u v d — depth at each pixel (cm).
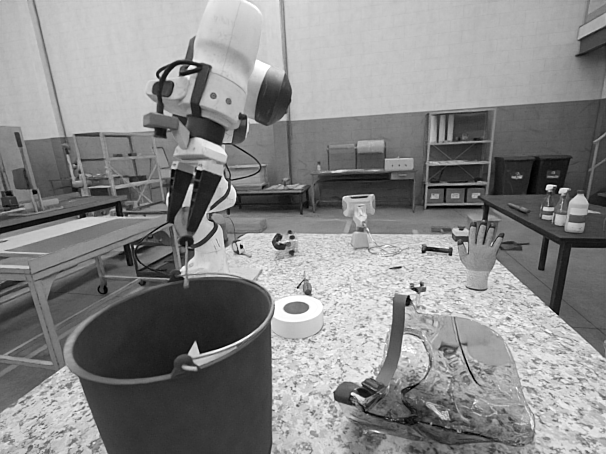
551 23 532.0
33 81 782.1
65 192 833.5
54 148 803.8
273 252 158.7
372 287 114.4
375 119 633.0
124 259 409.0
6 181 705.4
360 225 152.9
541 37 540.0
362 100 628.9
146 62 705.5
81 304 288.7
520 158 542.0
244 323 61.7
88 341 47.2
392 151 642.1
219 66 41.7
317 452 53.7
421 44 581.4
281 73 53.6
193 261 117.6
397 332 66.3
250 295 58.9
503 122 585.9
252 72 47.0
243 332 62.4
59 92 774.3
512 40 550.0
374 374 71.2
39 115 804.8
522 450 52.1
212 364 36.8
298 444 55.3
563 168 531.5
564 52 538.5
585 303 246.2
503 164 553.8
